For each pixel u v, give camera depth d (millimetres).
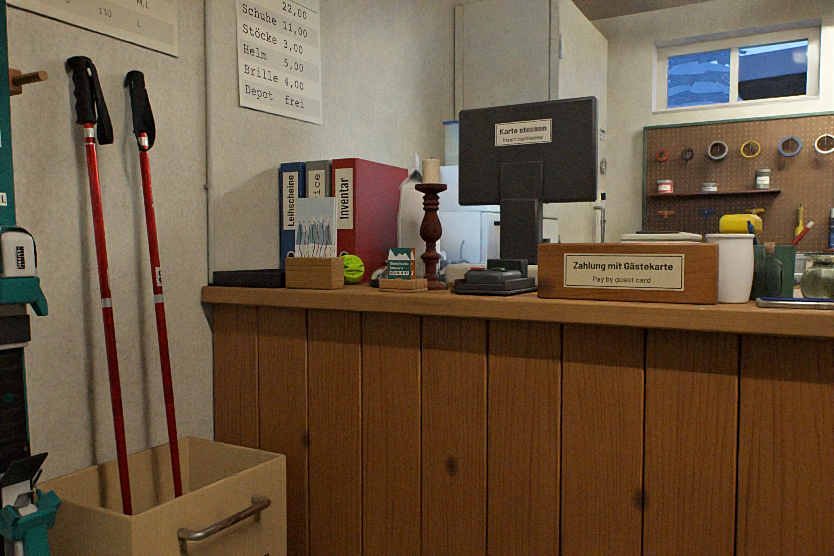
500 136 1491
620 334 1141
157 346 1476
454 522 1311
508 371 1244
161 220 1477
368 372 1396
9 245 994
